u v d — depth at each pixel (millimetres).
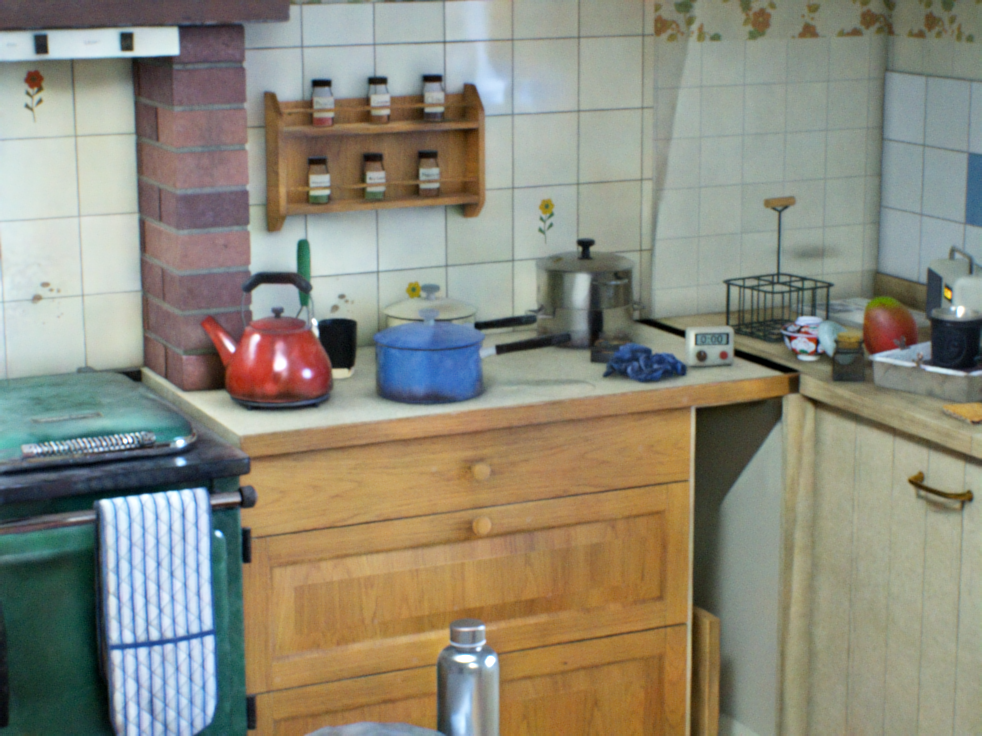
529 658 4031
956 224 4641
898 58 4784
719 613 4495
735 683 4463
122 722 3485
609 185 4572
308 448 3725
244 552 3643
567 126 4503
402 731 2448
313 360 3852
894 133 4814
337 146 4285
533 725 4064
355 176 4314
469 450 3892
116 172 4111
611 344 4253
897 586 3966
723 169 4696
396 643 3905
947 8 4609
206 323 3891
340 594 3838
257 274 3868
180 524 3468
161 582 3477
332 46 4251
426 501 3875
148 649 3479
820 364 4217
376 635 3892
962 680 3813
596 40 4493
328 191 4246
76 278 4118
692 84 4622
